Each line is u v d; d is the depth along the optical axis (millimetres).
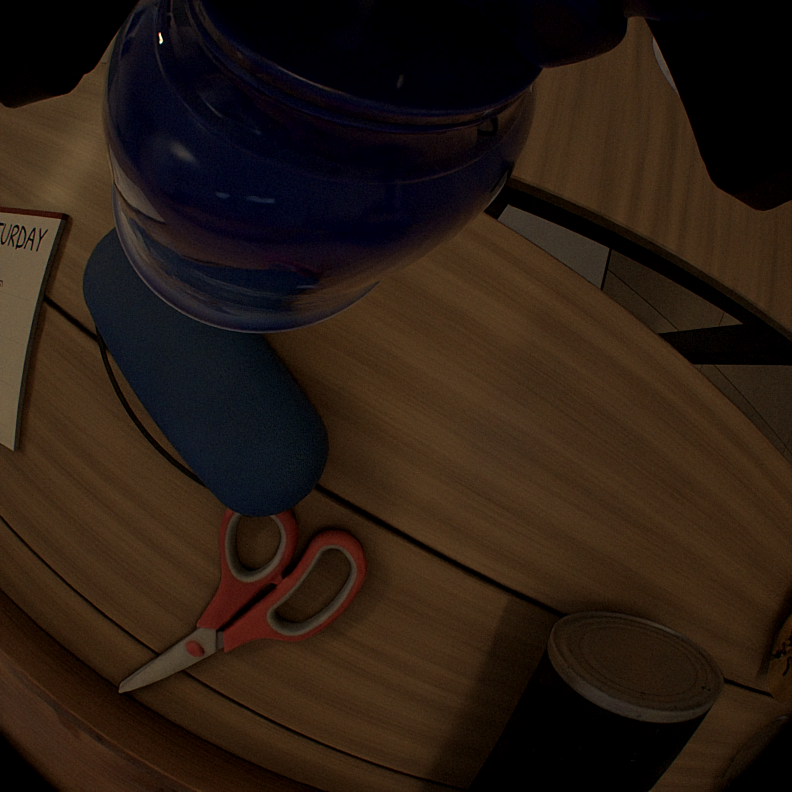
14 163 206
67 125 204
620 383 214
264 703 229
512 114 50
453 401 215
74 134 205
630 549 220
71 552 224
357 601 223
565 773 140
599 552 220
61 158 206
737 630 225
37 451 220
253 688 228
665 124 224
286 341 214
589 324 212
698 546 220
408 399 216
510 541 220
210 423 177
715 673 154
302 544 221
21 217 203
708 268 231
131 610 226
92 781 230
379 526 222
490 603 223
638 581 222
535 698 173
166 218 52
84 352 215
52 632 229
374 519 224
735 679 229
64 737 226
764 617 225
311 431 186
